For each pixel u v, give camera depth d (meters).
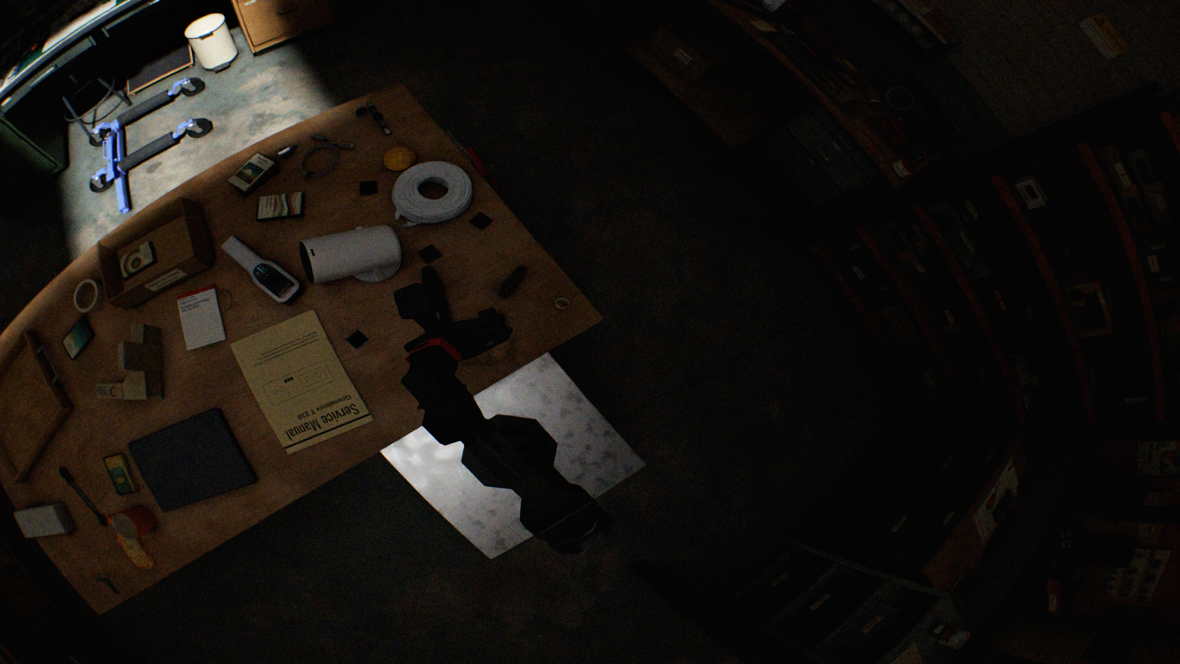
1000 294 1.471
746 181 2.263
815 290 2.267
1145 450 1.297
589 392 1.779
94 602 0.374
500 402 0.987
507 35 1.993
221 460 0.660
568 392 1.042
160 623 0.851
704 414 1.921
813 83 1.400
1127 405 1.382
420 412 0.844
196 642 0.898
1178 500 1.042
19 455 0.399
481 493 0.929
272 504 0.693
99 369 0.589
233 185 0.778
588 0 1.798
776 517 1.943
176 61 1.286
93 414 0.559
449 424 0.494
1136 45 0.550
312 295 0.813
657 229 2.023
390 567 1.374
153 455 0.597
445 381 0.487
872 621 1.184
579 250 1.882
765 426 2.011
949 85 1.394
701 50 2.088
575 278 1.853
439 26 1.877
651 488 1.779
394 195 0.851
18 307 0.888
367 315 0.845
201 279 0.727
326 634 1.182
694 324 1.988
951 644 0.942
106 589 0.419
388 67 1.749
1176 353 1.030
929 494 1.578
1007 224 1.615
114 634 0.658
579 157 1.971
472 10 1.960
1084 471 1.364
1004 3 0.892
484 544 0.902
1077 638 1.679
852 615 1.226
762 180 2.304
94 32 0.599
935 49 1.309
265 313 0.771
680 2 1.970
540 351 0.948
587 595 1.588
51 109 0.840
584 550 1.633
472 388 0.888
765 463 1.975
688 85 2.041
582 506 0.564
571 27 2.111
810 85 1.409
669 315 1.957
